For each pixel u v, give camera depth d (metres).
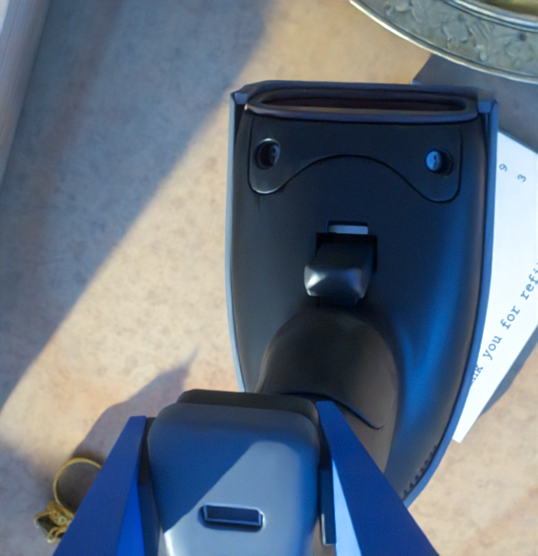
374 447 0.264
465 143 0.309
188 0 0.377
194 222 0.399
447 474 0.414
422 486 0.328
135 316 0.412
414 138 0.306
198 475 0.197
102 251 0.407
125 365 0.418
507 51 0.358
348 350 0.274
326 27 0.374
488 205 0.318
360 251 0.304
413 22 0.359
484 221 0.322
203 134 0.390
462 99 0.328
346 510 0.172
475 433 0.408
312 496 0.196
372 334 0.283
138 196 0.399
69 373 0.422
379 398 0.273
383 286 0.305
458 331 0.313
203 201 0.397
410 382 0.308
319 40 0.376
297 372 0.265
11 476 0.438
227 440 0.194
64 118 0.395
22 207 0.406
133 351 0.416
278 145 0.315
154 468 0.199
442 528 0.421
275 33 0.377
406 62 0.374
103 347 0.417
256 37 0.378
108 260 0.407
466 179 0.308
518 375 0.400
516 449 0.408
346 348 0.275
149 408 0.422
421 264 0.306
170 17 0.380
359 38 0.374
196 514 0.200
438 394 0.314
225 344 0.411
